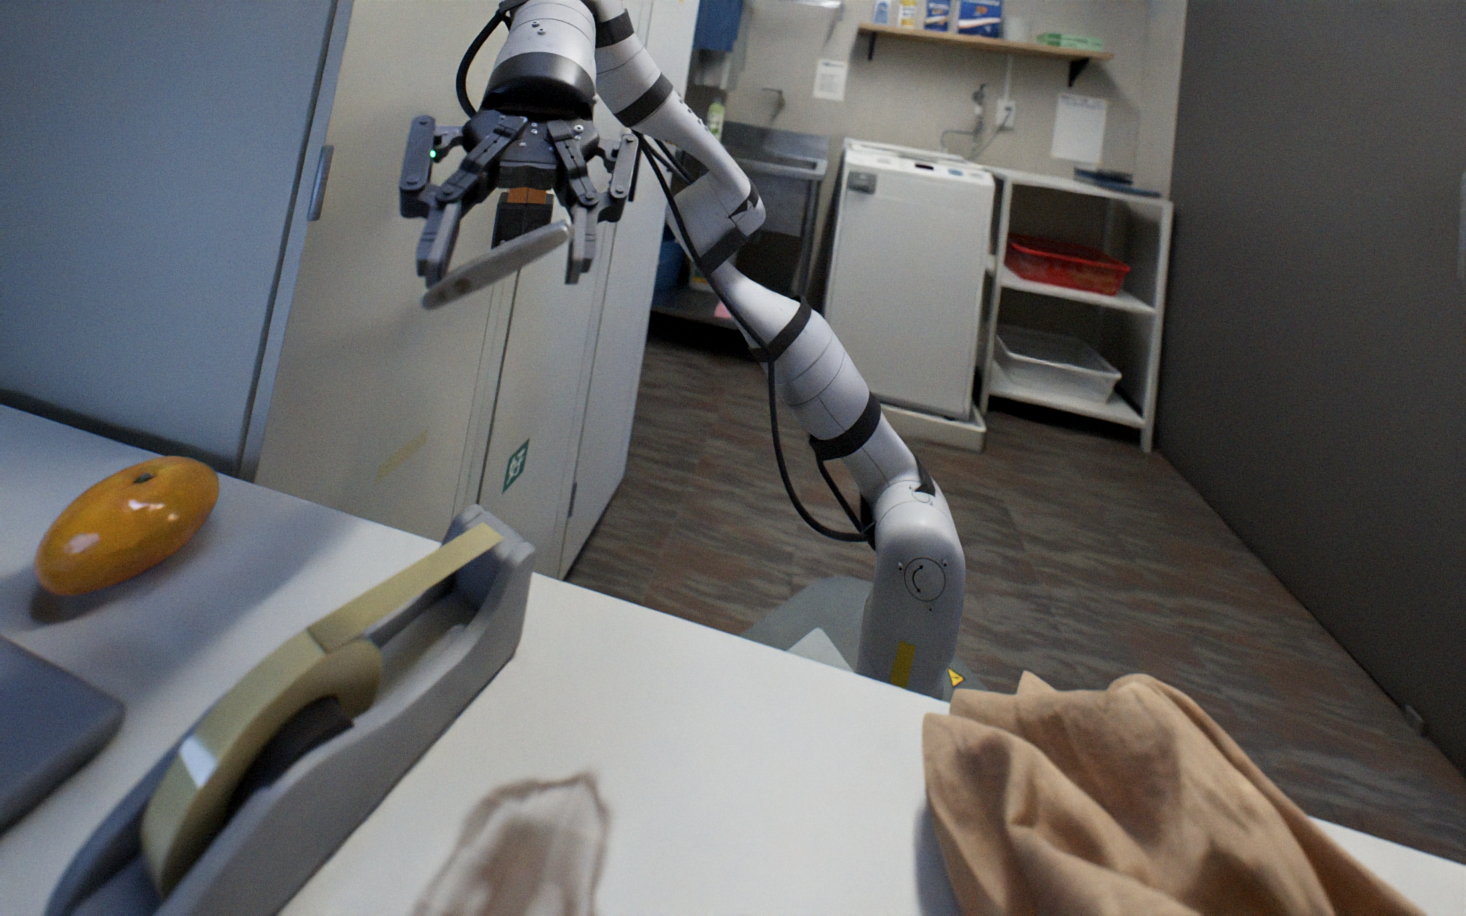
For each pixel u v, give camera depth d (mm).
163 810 172
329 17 401
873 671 506
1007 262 2070
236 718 184
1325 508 1190
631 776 232
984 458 1585
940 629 491
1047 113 2265
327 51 400
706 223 555
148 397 391
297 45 401
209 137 404
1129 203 2187
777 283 2361
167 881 167
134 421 391
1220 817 195
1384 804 844
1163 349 1802
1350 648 1100
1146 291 2003
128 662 246
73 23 434
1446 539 966
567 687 262
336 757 194
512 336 679
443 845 204
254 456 377
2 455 344
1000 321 2216
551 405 812
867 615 522
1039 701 254
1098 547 1298
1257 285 1455
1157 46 2150
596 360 964
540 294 734
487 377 637
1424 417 1026
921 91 2349
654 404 1606
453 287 226
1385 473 1080
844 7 2428
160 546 279
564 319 816
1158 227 1984
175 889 169
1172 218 1849
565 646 281
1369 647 1066
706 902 199
